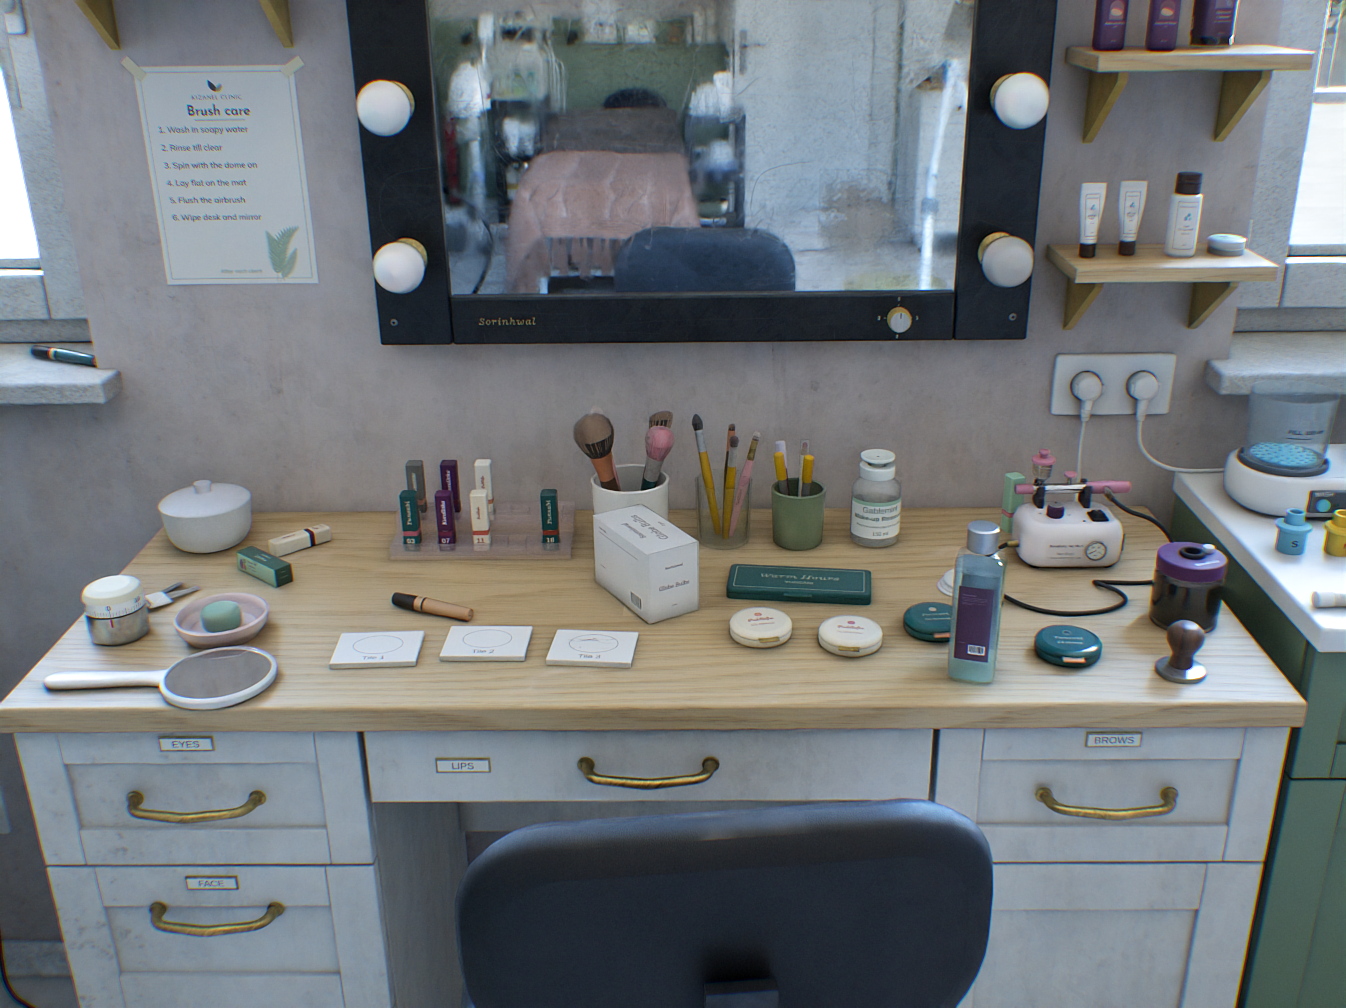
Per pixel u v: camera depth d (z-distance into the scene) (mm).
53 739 1333
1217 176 1577
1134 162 1571
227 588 1543
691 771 1340
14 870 1995
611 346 1666
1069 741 1321
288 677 1350
